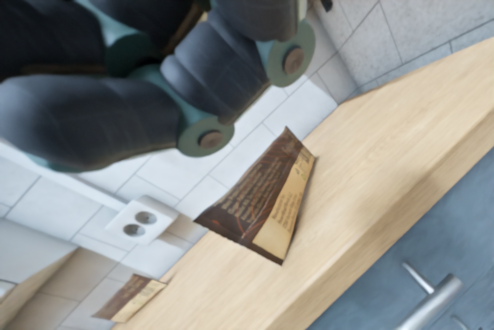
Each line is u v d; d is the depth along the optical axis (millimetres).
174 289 275
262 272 130
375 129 179
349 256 95
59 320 408
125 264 421
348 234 97
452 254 184
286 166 167
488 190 160
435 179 98
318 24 386
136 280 309
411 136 125
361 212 103
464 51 169
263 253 110
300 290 93
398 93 212
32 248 309
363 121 226
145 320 265
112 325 465
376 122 192
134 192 374
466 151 100
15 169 289
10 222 308
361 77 429
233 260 188
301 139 473
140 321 283
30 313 378
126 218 355
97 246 384
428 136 111
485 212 176
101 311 324
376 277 143
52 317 399
